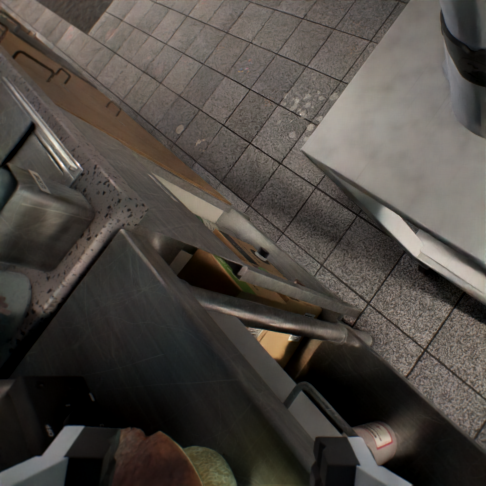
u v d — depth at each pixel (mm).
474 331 1091
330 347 1005
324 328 902
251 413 334
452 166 476
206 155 1834
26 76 855
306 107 1674
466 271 951
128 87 2356
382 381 922
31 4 3631
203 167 1816
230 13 2180
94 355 437
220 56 2073
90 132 936
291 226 1482
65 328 473
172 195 902
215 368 365
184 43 2269
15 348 504
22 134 694
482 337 1077
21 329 509
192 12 2358
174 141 1975
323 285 1227
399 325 1183
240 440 330
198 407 358
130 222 535
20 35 1961
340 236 1378
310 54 1784
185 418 359
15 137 697
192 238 673
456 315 1125
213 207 1458
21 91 785
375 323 1215
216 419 346
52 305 512
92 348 442
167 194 874
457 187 464
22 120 710
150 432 370
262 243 1364
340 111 582
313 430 437
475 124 466
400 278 1233
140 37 2518
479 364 1057
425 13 582
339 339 979
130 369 408
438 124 505
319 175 1514
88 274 492
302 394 502
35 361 475
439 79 529
